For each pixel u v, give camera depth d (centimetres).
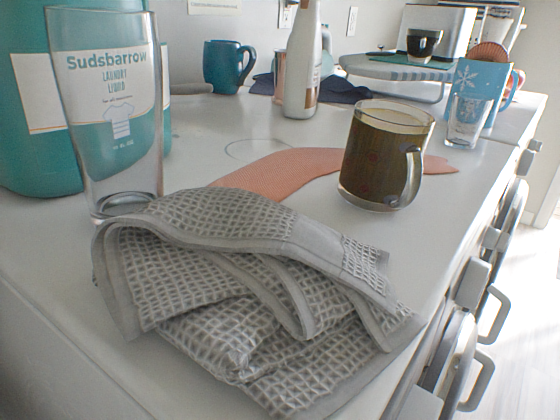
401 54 108.1
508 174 60.5
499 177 51.8
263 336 21.4
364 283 24.8
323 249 26.1
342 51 165.9
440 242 35.6
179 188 41.9
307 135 62.5
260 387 19.7
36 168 35.4
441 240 36.0
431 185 47.5
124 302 22.3
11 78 31.5
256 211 28.6
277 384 20.1
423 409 30.5
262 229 26.9
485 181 50.0
